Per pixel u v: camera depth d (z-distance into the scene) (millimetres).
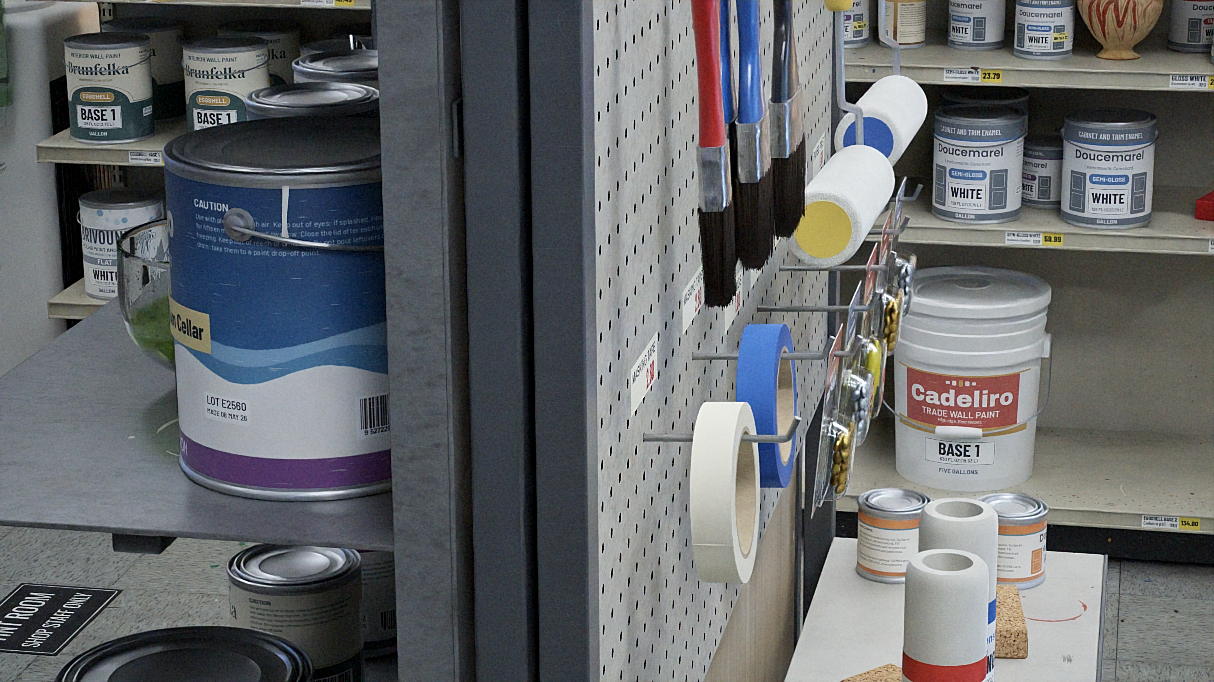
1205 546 4873
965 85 5121
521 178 1384
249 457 1525
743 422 1614
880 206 2005
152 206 5233
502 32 1357
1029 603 2472
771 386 1736
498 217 1385
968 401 4894
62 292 5312
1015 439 4946
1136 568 4894
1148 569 4889
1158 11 4757
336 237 1485
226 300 1503
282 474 1522
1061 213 4874
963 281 5045
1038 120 5175
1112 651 4522
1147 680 4404
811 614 2449
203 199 1493
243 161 1515
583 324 1395
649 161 1597
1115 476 5028
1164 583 4821
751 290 2054
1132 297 5236
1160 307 5230
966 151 4814
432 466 1433
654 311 1639
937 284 5037
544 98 1364
